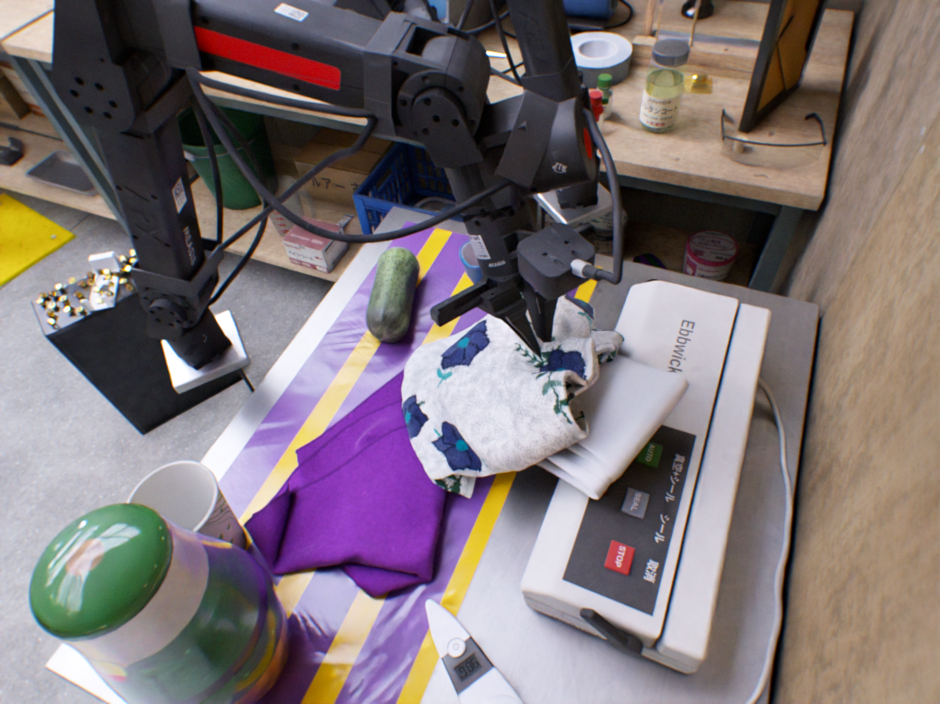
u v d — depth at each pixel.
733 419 0.603
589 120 0.461
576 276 0.460
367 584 0.584
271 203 0.450
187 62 0.433
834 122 1.069
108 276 1.486
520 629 0.562
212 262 0.669
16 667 1.392
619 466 0.520
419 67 0.417
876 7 1.088
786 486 0.622
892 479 0.414
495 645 0.556
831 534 0.500
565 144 0.448
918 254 0.493
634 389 0.559
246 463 0.688
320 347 0.782
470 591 0.586
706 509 0.550
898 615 0.352
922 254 0.484
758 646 0.541
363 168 1.847
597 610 0.502
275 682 0.551
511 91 1.209
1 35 1.518
